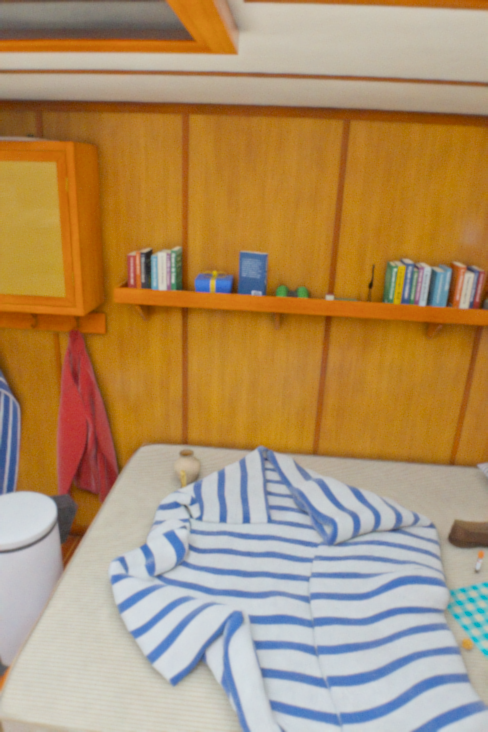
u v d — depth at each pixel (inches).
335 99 65.92
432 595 55.99
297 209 78.87
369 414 89.36
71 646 52.57
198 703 47.30
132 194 80.28
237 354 87.77
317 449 92.39
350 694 46.69
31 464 99.26
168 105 75.20
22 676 49.26
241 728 45.35
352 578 60.53
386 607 56.05
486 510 77.41
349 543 66.45
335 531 64.82
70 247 74.34
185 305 78.64
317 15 31.75
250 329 86.06
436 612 55.98
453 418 88.23
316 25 33.91
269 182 77.89
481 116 71.96
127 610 55.13
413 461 91.69
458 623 57.07
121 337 88.60
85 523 102.93
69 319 87.58
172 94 67.50
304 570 62.99
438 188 76.00
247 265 78.91
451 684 47.71
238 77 53.82
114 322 87.78
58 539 74.97
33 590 71.19
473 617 57.84
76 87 63.86
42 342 90.25
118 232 82.50
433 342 84.02
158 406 92.47
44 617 56.30
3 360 92.14
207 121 75.71
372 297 82.43
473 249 78.50
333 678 48.15
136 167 78.84
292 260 81.58
